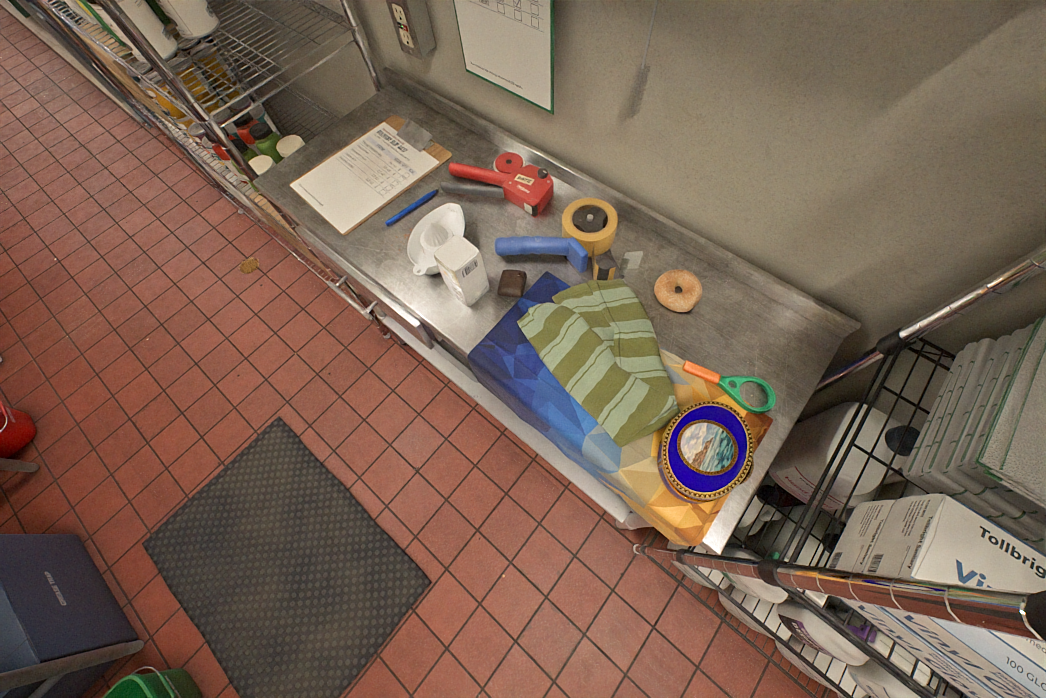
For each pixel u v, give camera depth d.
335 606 1.353
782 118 0.542
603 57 0.647
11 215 2.228
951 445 0.492
